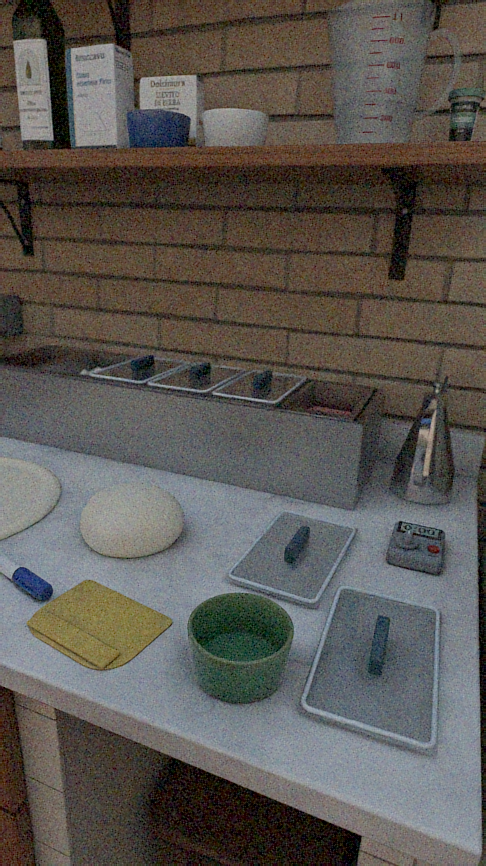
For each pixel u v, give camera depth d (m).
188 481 0.821
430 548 0.621
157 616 0.524
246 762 0.387
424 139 0.778
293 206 0.876
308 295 0.912
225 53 0.846
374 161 0.619
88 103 0.822
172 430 0.824
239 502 0.763
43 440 0.932
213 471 0.819
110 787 0.661
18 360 1.013
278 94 0.833
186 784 0.767
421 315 0.852
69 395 0.880
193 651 0.436
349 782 0.373
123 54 0.799
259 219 0.902
